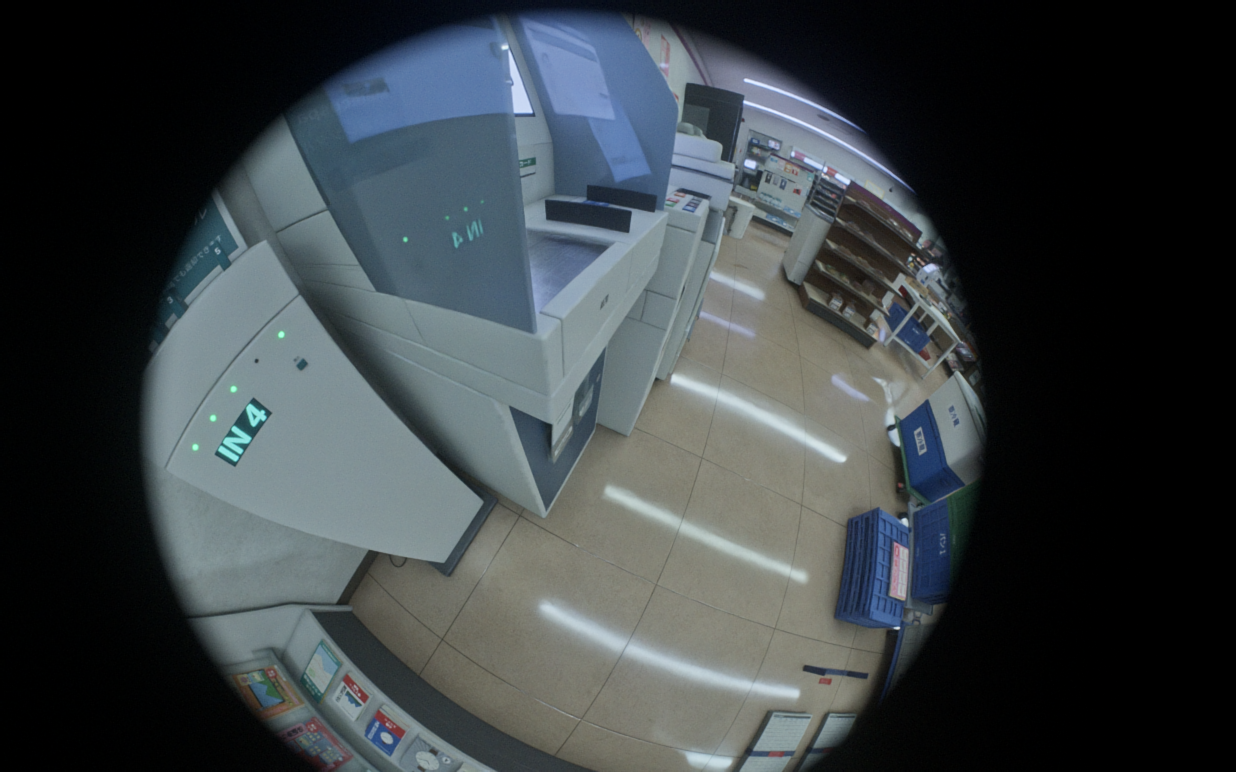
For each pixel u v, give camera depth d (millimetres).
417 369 408
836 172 2651
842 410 1266
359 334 430
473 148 96
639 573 918
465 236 152
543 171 397
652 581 899
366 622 791
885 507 905
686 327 1064
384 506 538
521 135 304
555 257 293
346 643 599
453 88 64
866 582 614
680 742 537
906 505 876
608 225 327
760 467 1110
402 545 646
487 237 147
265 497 262
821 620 702
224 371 170
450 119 81
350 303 336
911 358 1650
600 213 317
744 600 820
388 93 65
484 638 801
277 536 493
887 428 1165
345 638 620
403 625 804
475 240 152
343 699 412
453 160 105
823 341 1623
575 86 246
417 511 664
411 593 875
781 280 2125
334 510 405
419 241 172
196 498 252
